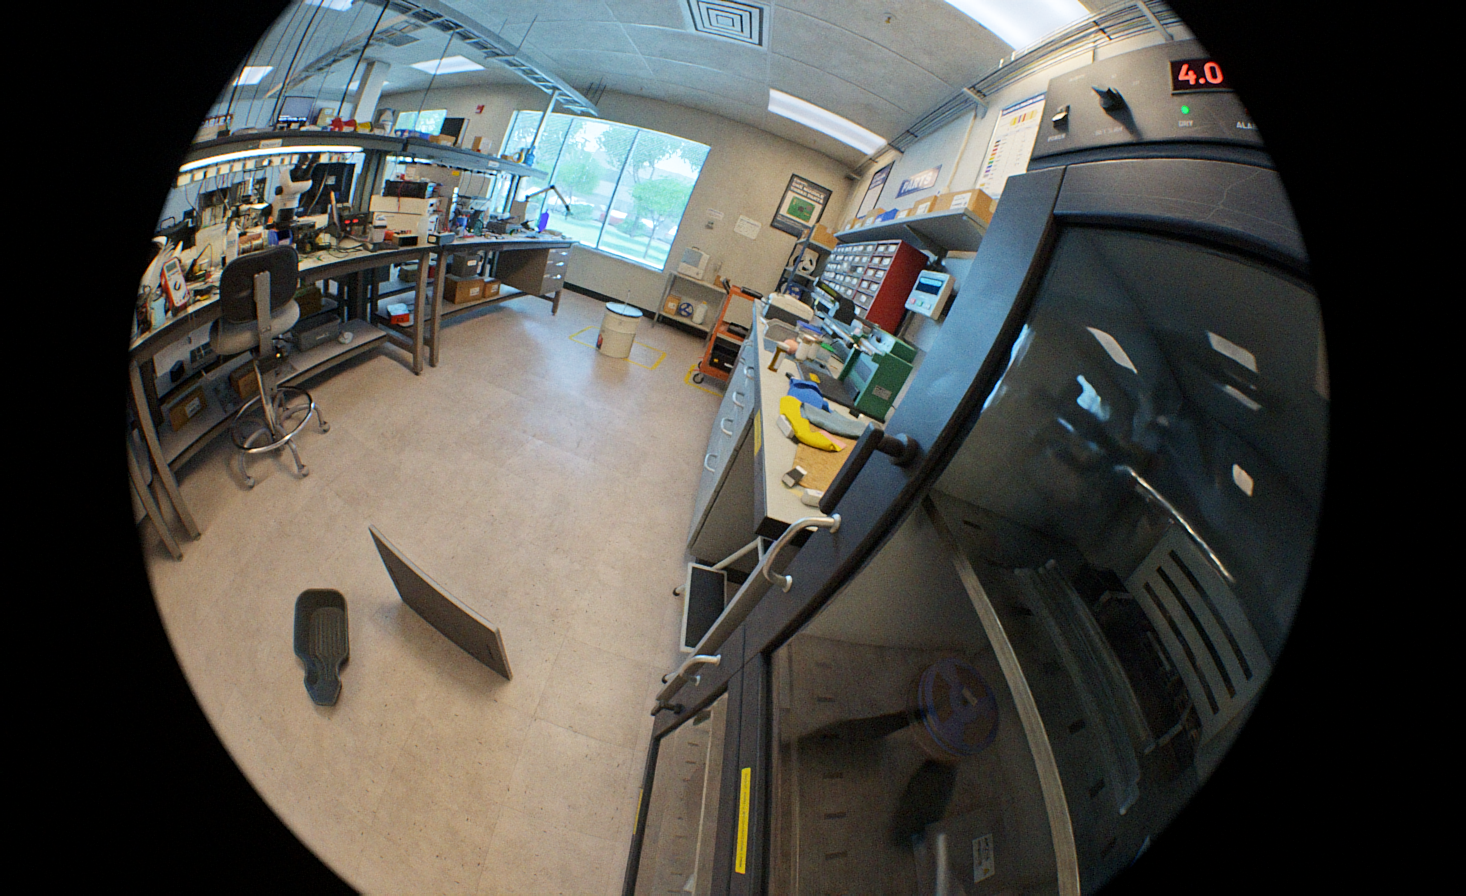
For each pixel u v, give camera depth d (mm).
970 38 730
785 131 3125
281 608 370
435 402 1552
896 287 1361
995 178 953
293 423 858
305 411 954
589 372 2559
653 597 1221
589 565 1227
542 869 271
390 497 987
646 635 1070
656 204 3785
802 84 1966
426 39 1221
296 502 659
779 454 631
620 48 1942
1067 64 425
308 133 417
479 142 1775
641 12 1343
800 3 999
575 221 3887
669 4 1225
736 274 4131
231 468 442
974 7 521
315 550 611
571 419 1976
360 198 1166
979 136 1082
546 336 2813
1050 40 370
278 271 444
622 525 1473
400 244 1127
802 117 2596
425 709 508
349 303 1467
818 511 520
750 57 1775
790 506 505
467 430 1513
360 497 894
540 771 536
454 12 717
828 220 3756
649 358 3243
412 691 526
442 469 1246
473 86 2845
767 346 1337
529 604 979
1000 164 920
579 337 3059
